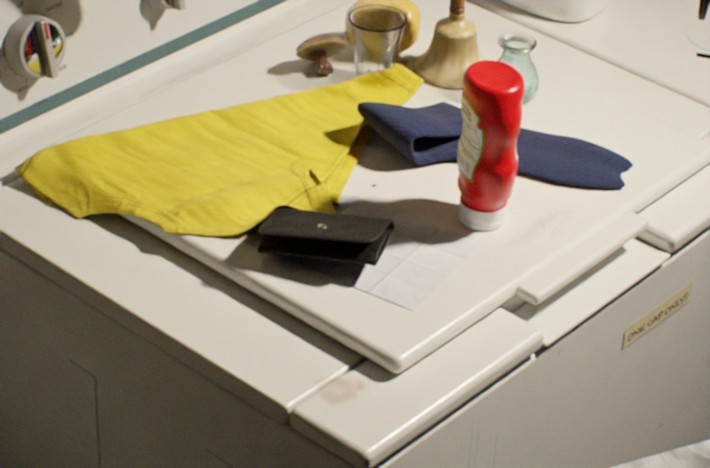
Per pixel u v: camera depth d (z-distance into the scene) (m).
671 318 1.935
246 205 1.824
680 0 2.280
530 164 1.901
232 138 1.923
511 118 1.733
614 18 2.233
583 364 1.821
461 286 1.739
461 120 1.944
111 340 1.761
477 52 2.044
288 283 1.732
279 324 1.716
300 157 1.898
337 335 1.684
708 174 1.956
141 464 1.811
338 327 1.684
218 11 2.135
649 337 1.912
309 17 2.201
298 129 1.944
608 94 2.083
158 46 2.080
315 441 1.611
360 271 1.751
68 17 1.981
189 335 1.697
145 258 1.791
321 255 1.735
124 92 2.043
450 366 1.676
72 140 1.896
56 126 1.980
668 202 1.909
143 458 1.804
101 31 2.017
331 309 1.702
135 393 1.769
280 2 2.203
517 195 1.869
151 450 1.789
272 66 2.059
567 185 1.887
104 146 1.895
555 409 1.814
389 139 1.895
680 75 2.127
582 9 2.202
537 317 1.769
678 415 2.051
